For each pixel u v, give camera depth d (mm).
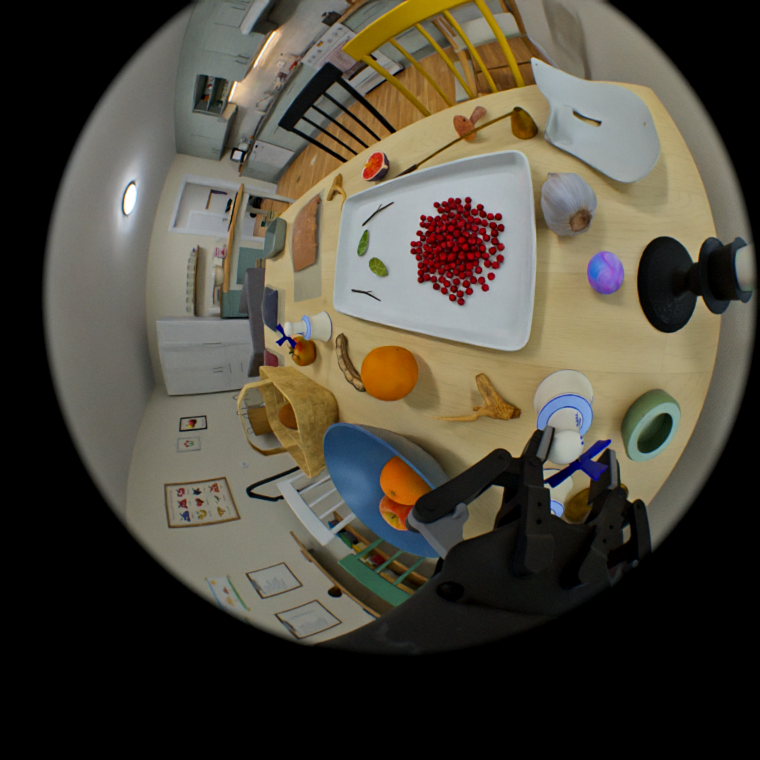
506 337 182
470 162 193
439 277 230
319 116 1890
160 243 1824
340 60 1016
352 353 349
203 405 1860
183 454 875
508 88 719
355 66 1158
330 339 396
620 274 96
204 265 2595
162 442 797
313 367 451
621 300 113
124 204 616
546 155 152
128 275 1018
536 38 382
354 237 345
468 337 197
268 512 793
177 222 3033
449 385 229
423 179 245
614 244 116
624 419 89
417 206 260
